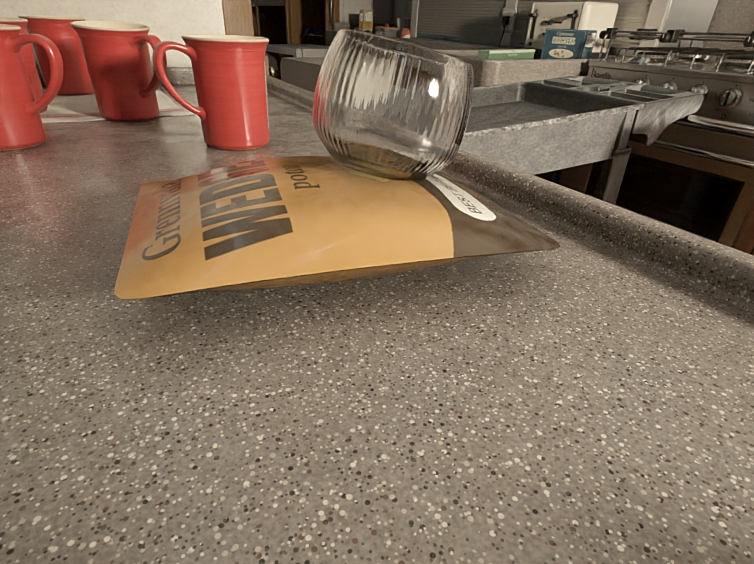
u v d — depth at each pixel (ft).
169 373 0.664
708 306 0.883
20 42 1.520
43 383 0.638
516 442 0.578
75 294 0.836
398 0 13.255
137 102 2.067
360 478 0.524
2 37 1.493
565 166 3.990
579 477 0.537
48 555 0.441
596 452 0.570
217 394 0.631
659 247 1.006
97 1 2.809
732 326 0.826
